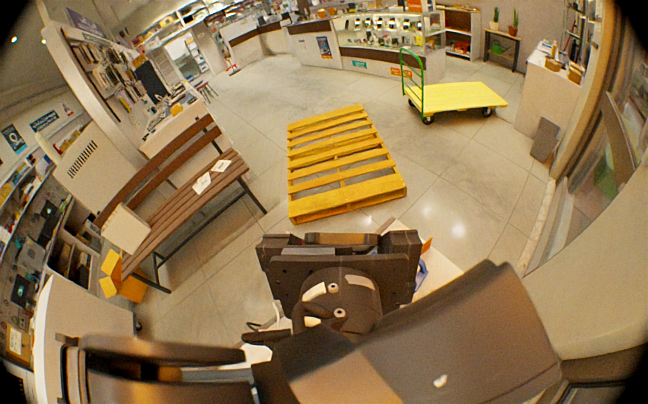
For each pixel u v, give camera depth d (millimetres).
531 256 878
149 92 2279
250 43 5235
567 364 149
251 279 1333
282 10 5483
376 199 1434
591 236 264
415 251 163
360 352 58
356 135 1752
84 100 685
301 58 3697
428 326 50
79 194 928
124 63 1675
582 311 172
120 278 1496
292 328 94
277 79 3625
